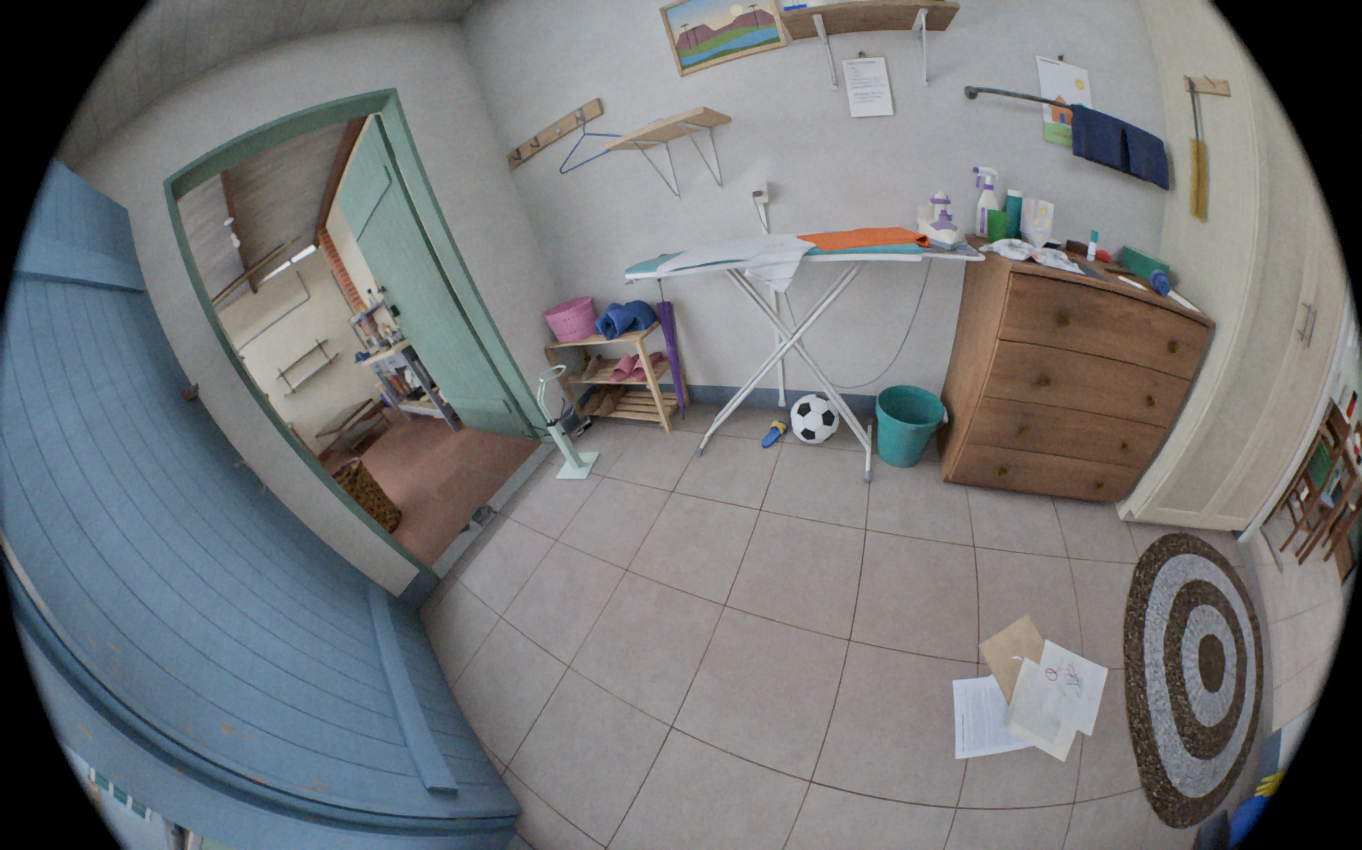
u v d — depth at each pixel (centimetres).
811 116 76.0
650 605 104.4
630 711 78.8
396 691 60.4
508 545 140.2
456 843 35.5
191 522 24.1
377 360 227.9
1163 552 41.6
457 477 197.6
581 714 79.9
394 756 40.8
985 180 60.7
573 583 117.6
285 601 45.2
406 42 56.3
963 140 58.4
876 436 135.0
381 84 60.0
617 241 139.7
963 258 59.9
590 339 158.5
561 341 167.8
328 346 329.9
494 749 72.3
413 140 84.8
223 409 48.7
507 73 91.0
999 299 61.4
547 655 96.7
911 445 108.1
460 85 89.7
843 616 85.2
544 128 109.2
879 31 45.8
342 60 39.0
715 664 84.9
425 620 115.2
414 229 116.2
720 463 148.0
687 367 174.9
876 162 77.6
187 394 31.9
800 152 86.2
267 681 24.8
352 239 232.3
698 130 92.5
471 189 116.9
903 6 30.0
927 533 95.3
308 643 43.9
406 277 145.4
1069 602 57.2
